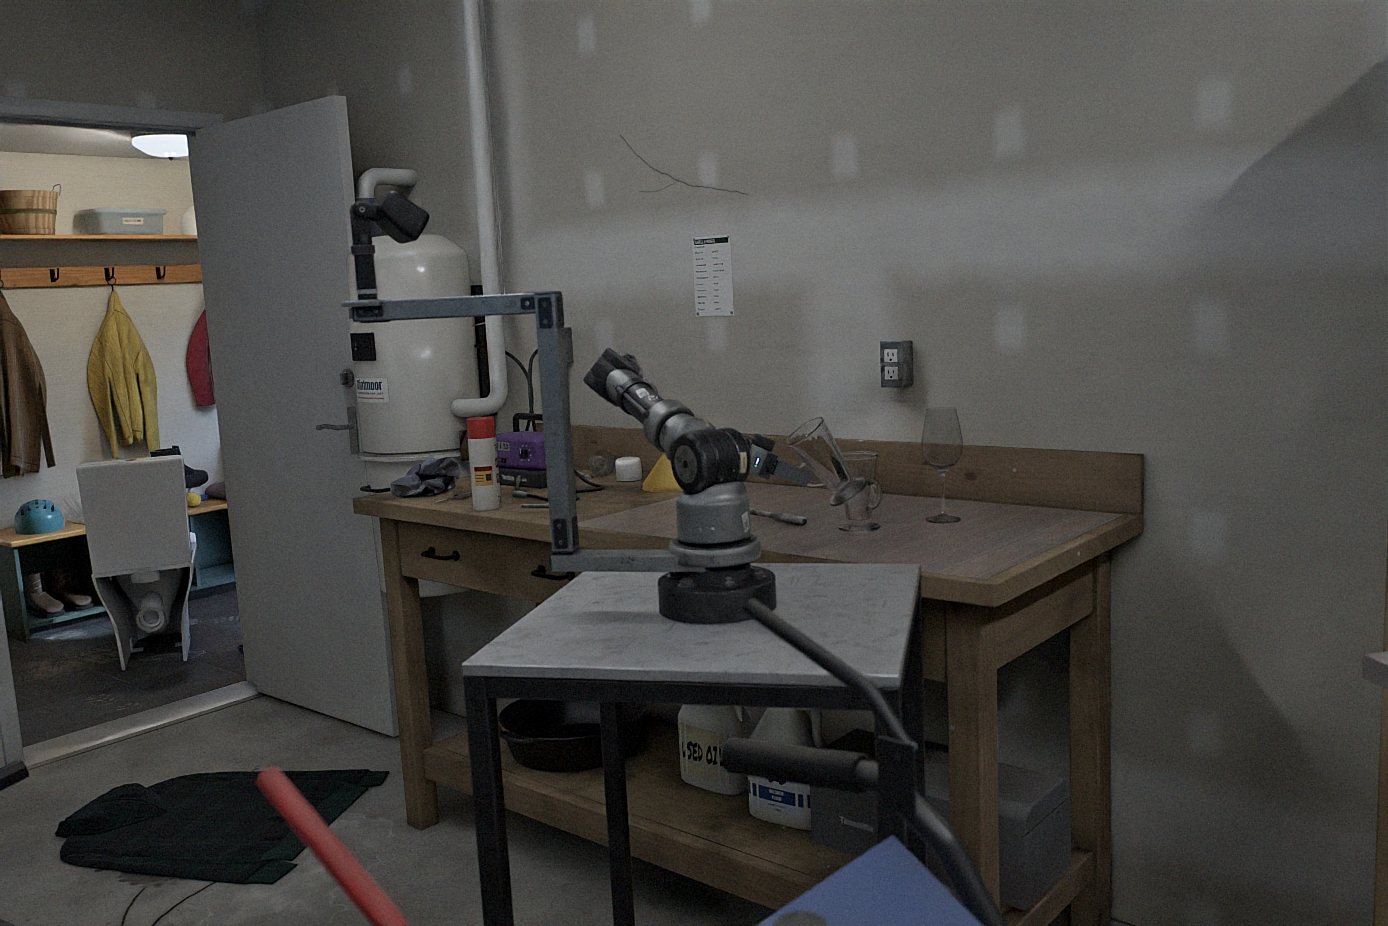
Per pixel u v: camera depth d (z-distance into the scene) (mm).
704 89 2938
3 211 5179
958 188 2532
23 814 3374
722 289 2991
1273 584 2231
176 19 3975
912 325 2653
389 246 3308
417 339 3327
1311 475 2161
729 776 2731
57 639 5217
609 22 3110
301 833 702
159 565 4708
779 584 1817
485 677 1499
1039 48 2374
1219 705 2330
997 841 2053
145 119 3904
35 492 5524
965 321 2567
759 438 2174
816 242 2788
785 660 1448
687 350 3099
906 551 2130
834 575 1855
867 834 2392
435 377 3358
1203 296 2238
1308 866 2265
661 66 3017
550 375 1657
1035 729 2600
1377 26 1992
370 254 1714
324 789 3406
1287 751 2259
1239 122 2153
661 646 1531
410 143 3726
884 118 2624
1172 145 2235
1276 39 2094
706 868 2490
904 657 1470
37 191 5198
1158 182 2261
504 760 3020
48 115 3679
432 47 3589
